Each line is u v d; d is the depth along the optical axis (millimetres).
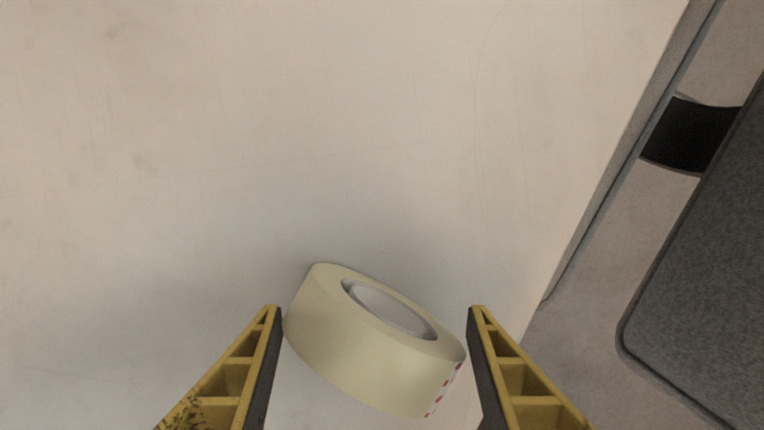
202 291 184
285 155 180
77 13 168
